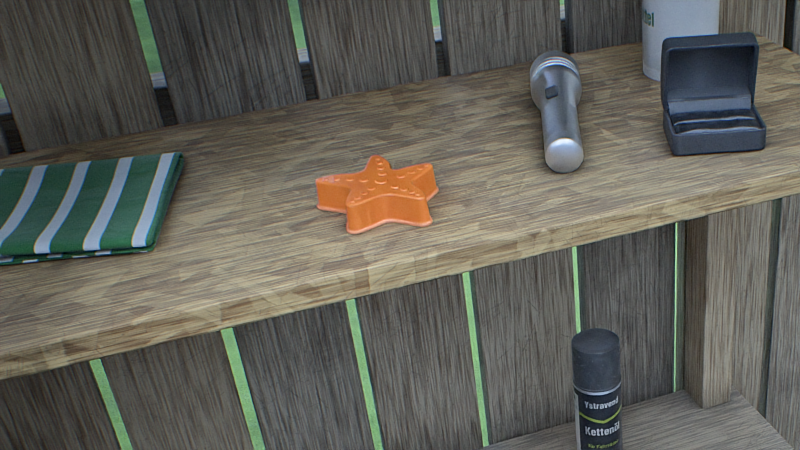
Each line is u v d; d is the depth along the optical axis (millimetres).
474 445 1355
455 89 1035
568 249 1256
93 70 959
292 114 999
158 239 810
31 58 935
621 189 850
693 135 883
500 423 1353
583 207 827
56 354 709
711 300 1286
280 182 882
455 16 1061
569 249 1256
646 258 1305
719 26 1098
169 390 1152
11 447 1116
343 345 1205
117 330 716
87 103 971
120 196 852
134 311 728
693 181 857
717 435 1332
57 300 743
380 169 841
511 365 1312
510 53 1103
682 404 1386
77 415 1126
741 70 925
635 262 1302
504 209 829
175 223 830
